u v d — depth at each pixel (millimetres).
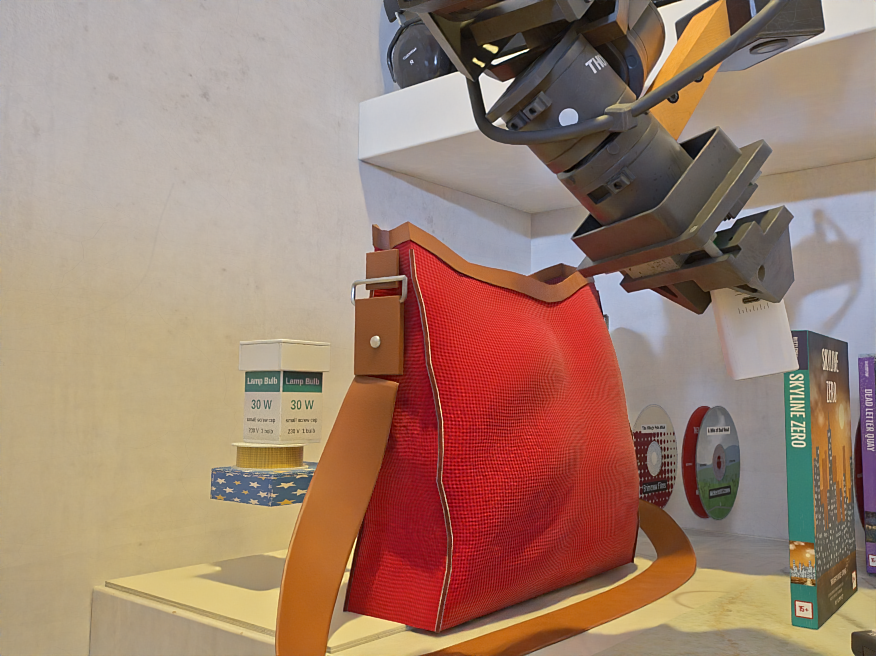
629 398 1026
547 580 600
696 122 758
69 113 648
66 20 650
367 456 539
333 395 845
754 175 402
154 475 687
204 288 733
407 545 541
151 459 686
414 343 541
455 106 804
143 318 687
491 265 1066
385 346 543
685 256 418
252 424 659
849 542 624
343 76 879
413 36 872
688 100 438
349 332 866
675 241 398
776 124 762
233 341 754
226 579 649
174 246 713
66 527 629
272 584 633
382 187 917
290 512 794
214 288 741
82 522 639
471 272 592
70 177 646
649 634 515
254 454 630
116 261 671
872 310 858
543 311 658
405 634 518
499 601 556
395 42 901
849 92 682
